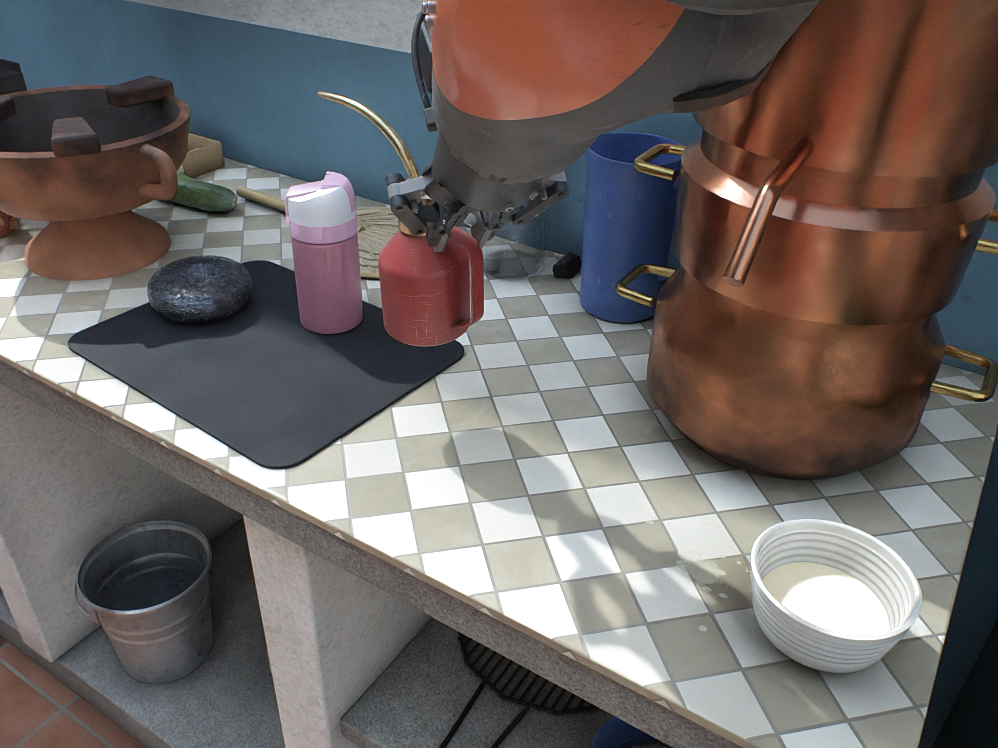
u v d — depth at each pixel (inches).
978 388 34.83
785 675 22.92
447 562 26.08
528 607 24.67
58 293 39.73
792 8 12.64
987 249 24.86
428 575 25.69
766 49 14.79
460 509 28.07
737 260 21.05
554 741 37.23
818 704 22.19
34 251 41.63
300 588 32.70
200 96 54.28
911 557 26.71
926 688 22.67
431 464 29.97
